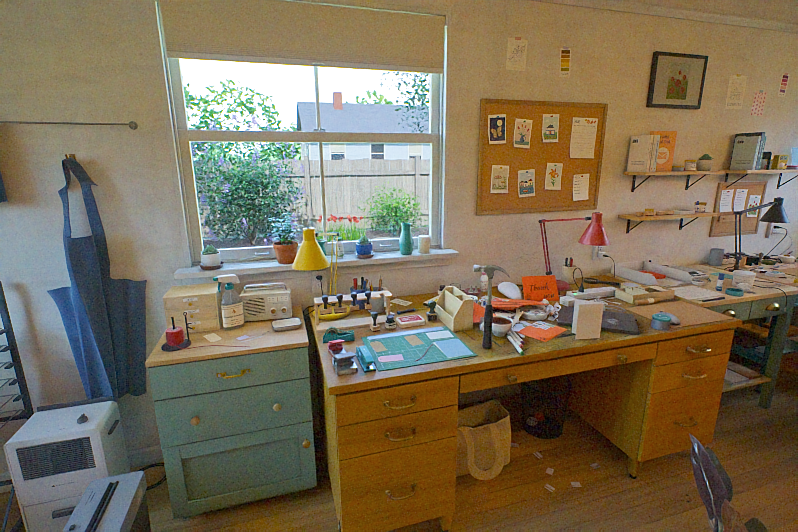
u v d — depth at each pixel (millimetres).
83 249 1653
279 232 1865
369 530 1475
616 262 2605
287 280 2014
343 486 1400
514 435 2202
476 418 1997
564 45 2165
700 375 1821
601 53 2239
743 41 2505
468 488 1847
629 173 2418
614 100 2331
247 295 1792
